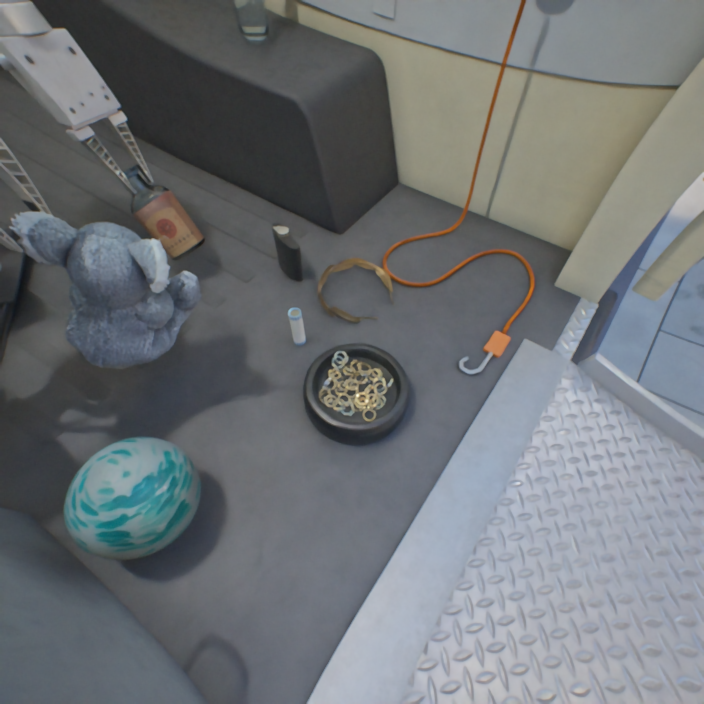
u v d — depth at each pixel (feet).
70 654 1.233
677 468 2.389
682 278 5.636
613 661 1.879
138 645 1.540
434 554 1.876
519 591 1.875
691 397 4.585
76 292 1.720
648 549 2.137
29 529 1.817
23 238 1.496
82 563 1.853
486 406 2.307
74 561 1.810
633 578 2.053
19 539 1.667
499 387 2.378
